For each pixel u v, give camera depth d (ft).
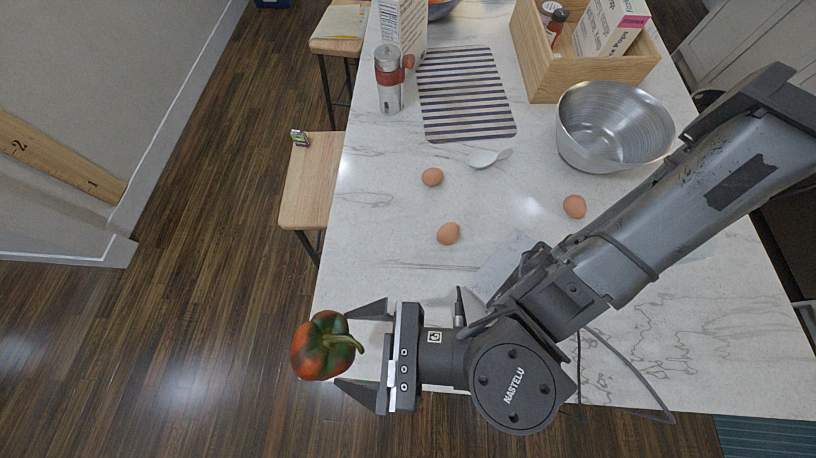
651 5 7.943
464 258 1.895
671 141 1.815
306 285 4.878
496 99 2.477
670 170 0.919
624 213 0.794
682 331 1.669
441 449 3.875
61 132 4.259
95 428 4.079
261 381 4.283
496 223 1.994
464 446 3.882
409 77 2.610
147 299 4.850
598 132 2.235
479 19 2.978
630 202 1.036
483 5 3.081
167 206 5.615
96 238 4.612
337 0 4.741
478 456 3.831
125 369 4.399
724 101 0.681
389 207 2.071
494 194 2.092
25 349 4.558
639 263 0.729
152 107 5.725
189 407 4.163
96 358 4.476
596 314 0.768
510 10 3.031
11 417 4.159
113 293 4.910
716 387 1.545
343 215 2.054
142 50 5.438
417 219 2.024
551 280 0.819
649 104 1.984
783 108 0.598
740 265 1.822
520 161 2.208
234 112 6.633
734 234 1.911
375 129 2.384
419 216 2.034
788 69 0.601
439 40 2.850
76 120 4.442
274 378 4.295
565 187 2.100
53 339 4.613
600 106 2.161
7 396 4.278
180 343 4.539
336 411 4.096
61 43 4.185
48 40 4.032
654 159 1.793
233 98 6.829
